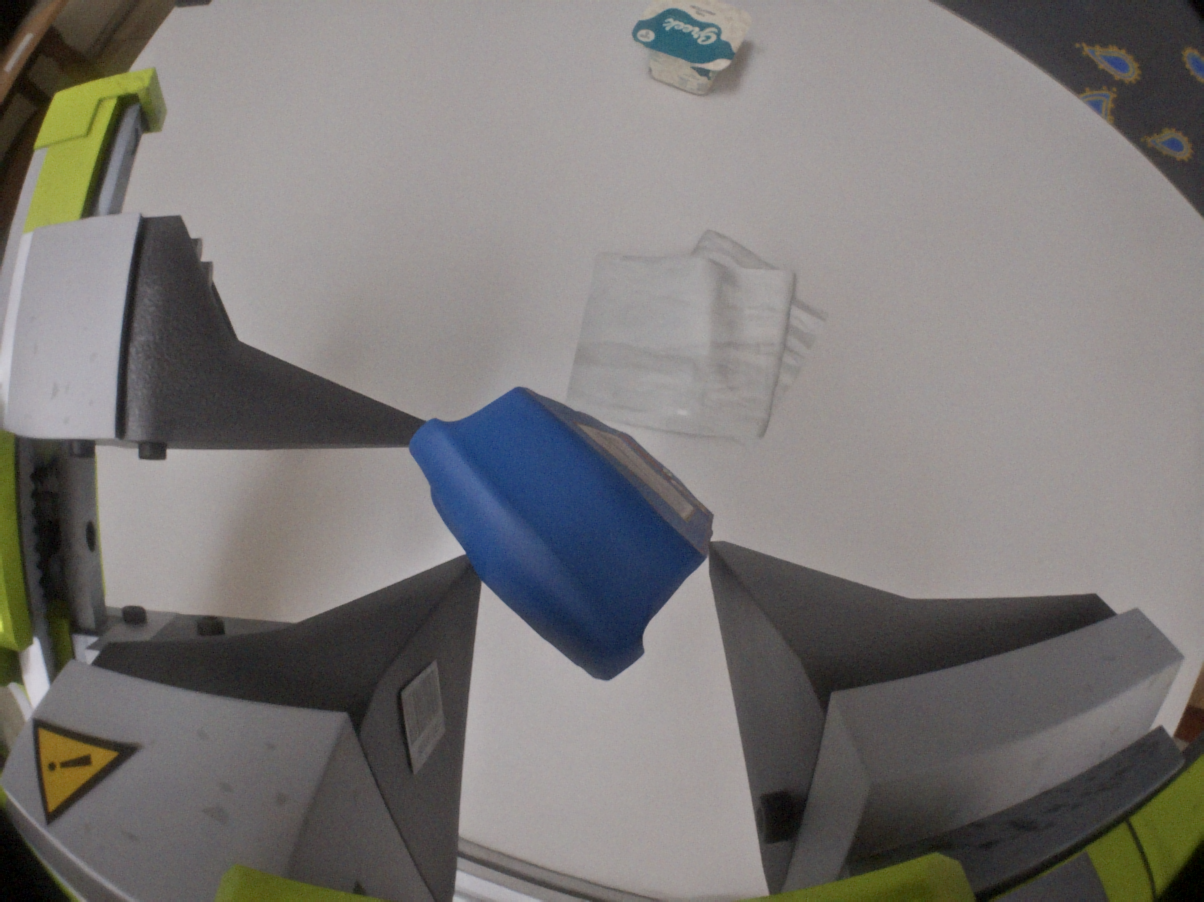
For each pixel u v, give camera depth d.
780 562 0.092
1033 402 0.389
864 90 0.406
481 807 0.366
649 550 0.083
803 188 0.398
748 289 0.379
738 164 0.399
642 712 0.373
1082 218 0.401
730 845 0.365
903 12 0.414
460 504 0.083
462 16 0.409
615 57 0.405
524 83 0.403
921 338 0.391
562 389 0.387
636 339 0.374
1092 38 0.325
